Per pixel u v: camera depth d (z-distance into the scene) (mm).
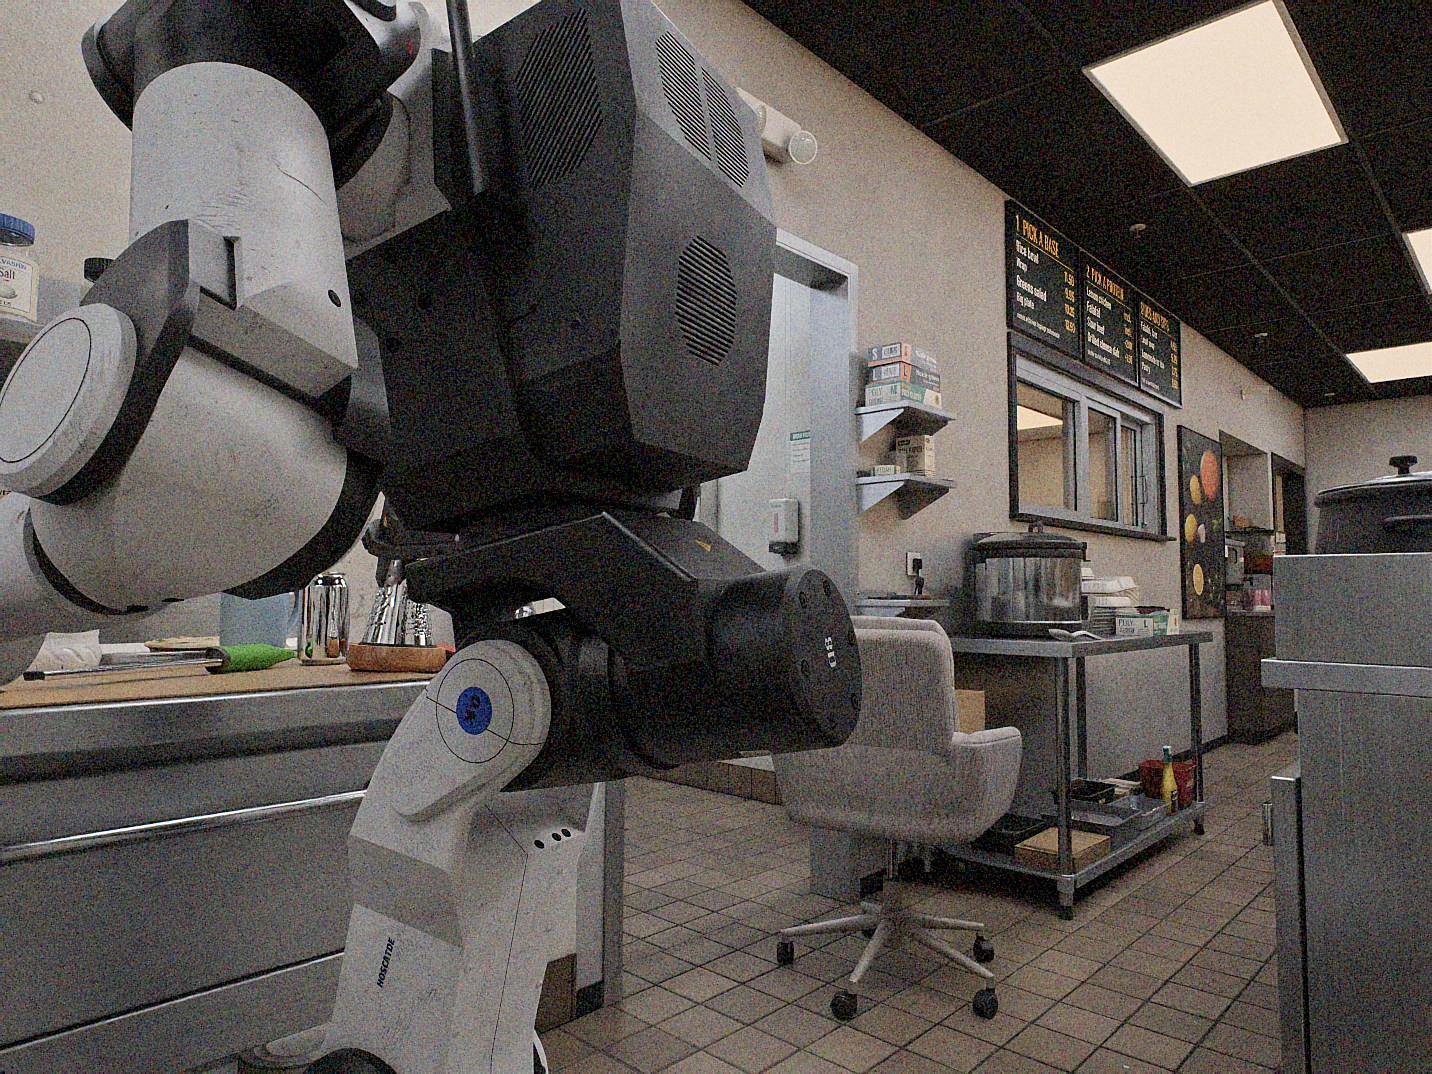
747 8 2759
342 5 462
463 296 556
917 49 2975
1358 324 5923
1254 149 3599
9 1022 773
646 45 556
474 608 671
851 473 3048
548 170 555
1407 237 4452
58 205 1459
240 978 916
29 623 395
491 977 639
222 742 945
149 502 346
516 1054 680
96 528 345
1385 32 2868
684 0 2555
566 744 565
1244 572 7127
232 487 364
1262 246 4622
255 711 904
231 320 361
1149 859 3463
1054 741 4166
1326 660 1255
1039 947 2589
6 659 511
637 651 541
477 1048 640
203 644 1332
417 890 608
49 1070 792
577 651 575
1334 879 1236
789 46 2906
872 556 3133
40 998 789
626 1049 1991
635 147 526
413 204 554
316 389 405
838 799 2266
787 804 2373
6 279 1248
